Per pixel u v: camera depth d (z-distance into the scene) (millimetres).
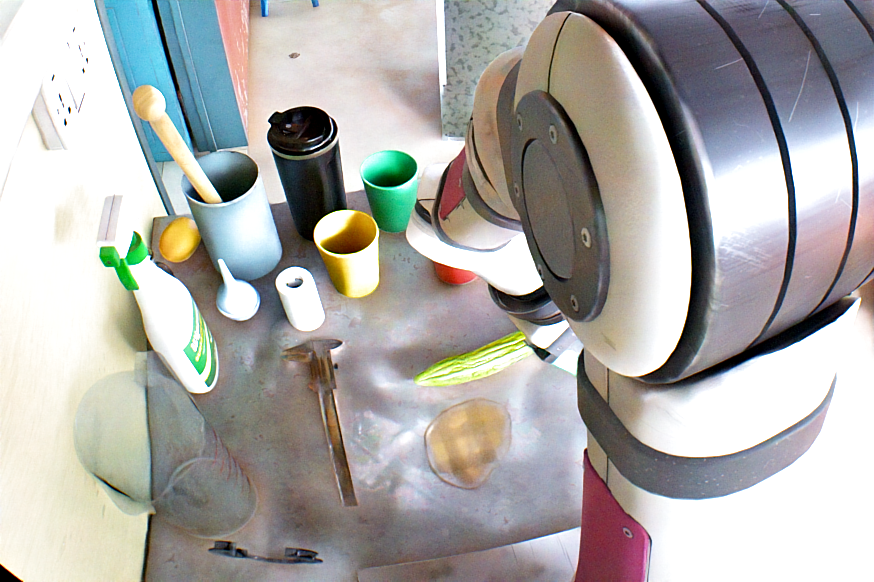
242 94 2312
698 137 77
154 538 415
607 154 85
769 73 83
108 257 465
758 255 74
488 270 367
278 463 521
